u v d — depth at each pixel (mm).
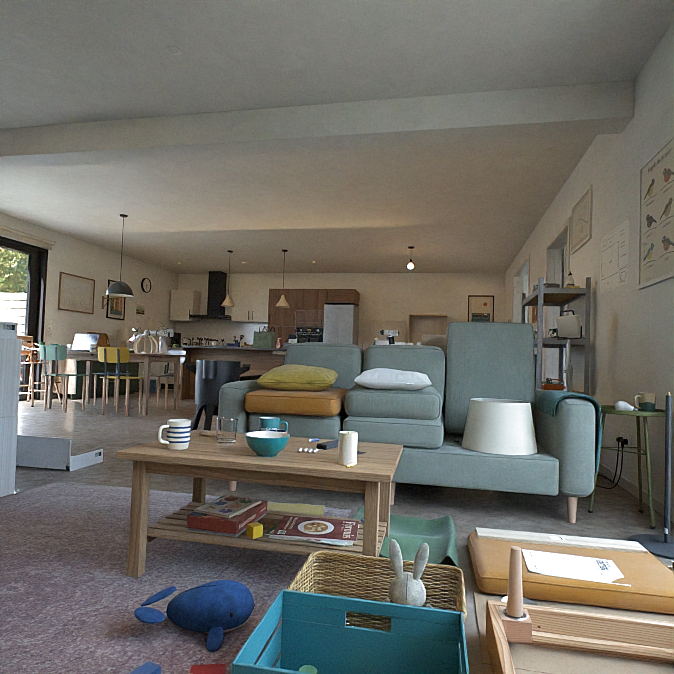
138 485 1657
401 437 2543
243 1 2609
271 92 3493
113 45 3020
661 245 2687
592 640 1293
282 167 4854
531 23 2702
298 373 2711
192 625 1301
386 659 1081
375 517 1503
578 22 2681
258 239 7834
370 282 10441
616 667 1243
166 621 1383
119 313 9340
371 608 1091
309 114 3640
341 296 9960
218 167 4910
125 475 3051
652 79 2901
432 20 2705
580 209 4350
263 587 1608
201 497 2082
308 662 1113
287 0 2591
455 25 2738
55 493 2589
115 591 1547
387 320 10334
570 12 2608
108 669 1164
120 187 5602
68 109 3838
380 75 3240
